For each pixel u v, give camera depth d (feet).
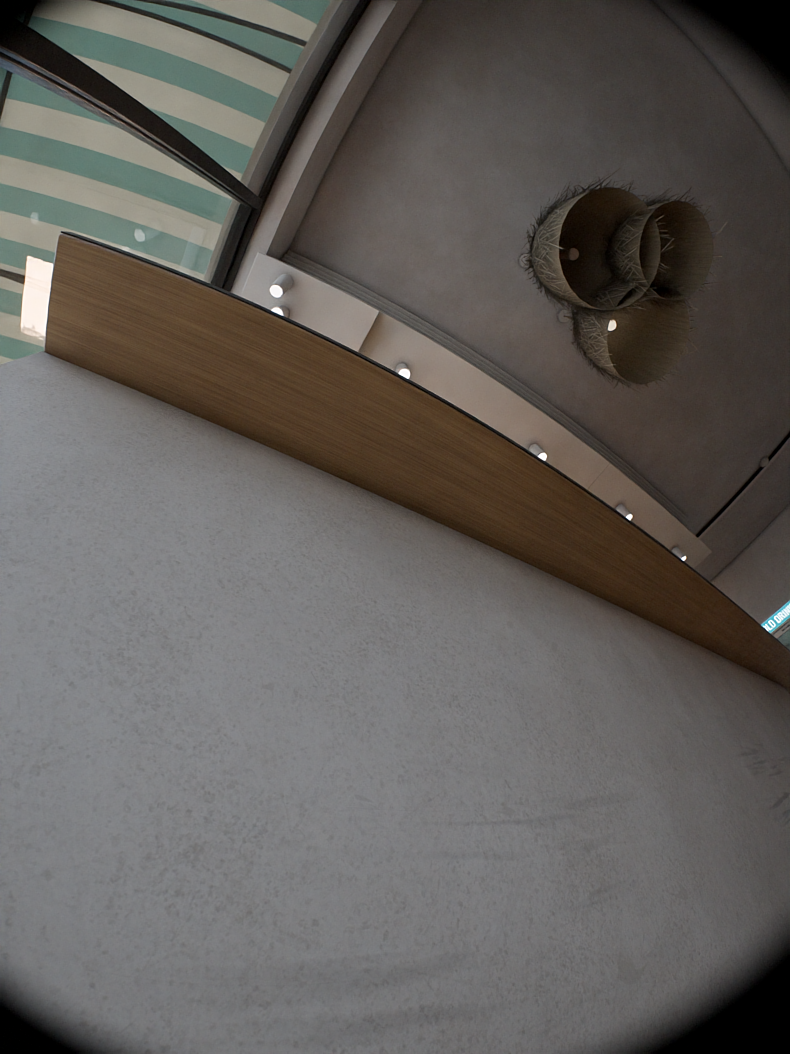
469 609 1.324
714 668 2.411
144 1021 0.209
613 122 3.999
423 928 0.451
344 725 0.738
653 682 1.614
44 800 0.365
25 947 0.211
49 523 0.721
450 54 3.603
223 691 0.669
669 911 0.582
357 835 0.557
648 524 7.500
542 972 0.418
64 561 0.679
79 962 0.232
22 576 0.597
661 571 2.041
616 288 3.954
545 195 4.965
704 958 0.464
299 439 1.522
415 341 5.343
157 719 0.560
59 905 0.274
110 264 1.060
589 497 1.702
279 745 0.637
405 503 1.718
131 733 0.517
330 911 0.431
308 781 0.605
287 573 1.021
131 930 0.296
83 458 0.930
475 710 0.944
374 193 5.101
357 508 1.496
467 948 0.437
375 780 0.665
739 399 6.974
